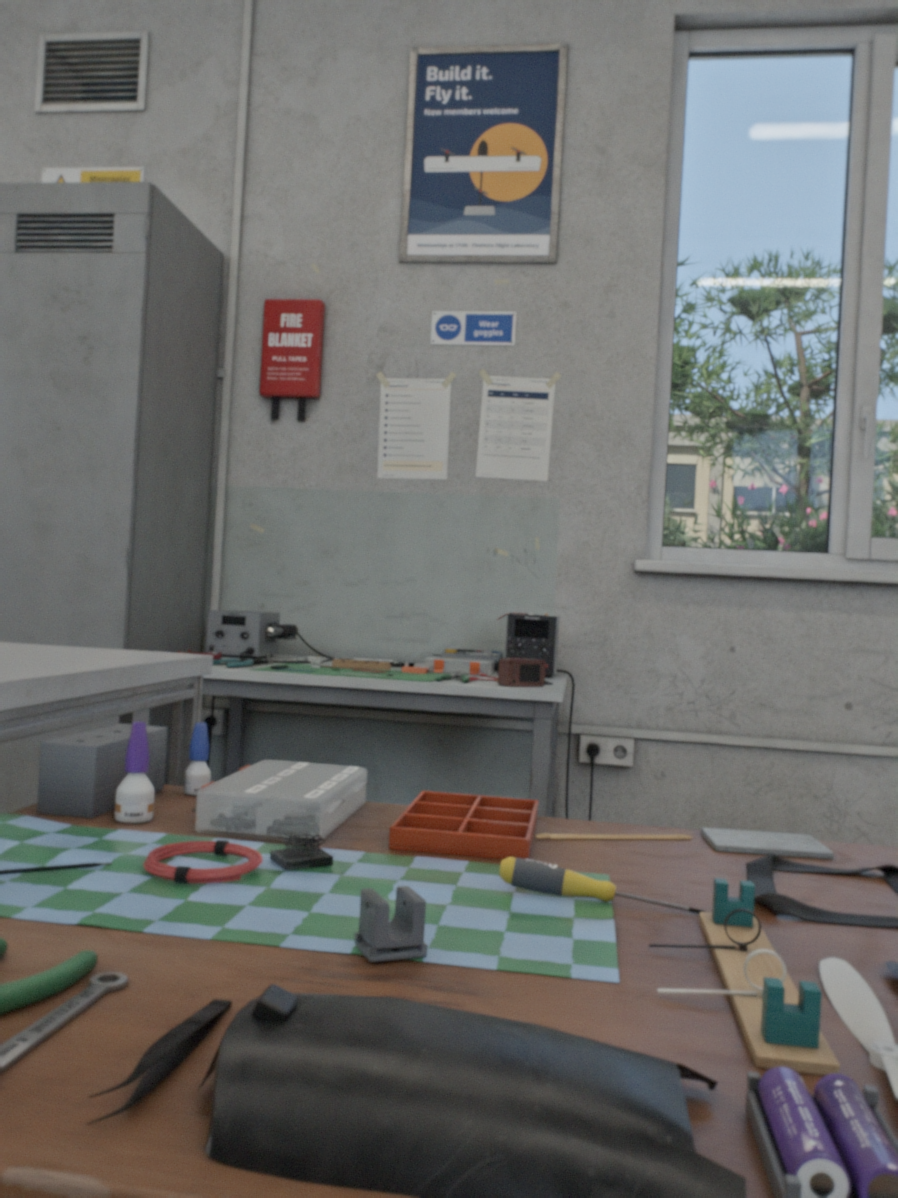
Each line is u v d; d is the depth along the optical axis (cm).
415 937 53.5
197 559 284.0
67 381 244.3
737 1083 41.5
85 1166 32.9
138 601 247.8
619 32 277.6
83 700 110.1
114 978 48.6
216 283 286.9
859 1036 46.6
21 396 246.0
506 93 281.5
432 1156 32.8
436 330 283.7
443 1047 36.4
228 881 66.3
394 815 90.3
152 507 252.8
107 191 243.5
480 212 282.2
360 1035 36.7
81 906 59.4
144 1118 36.1
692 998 50.5
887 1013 49.9
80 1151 33.8
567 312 278.7
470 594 281.6
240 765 283.5
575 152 278.9
